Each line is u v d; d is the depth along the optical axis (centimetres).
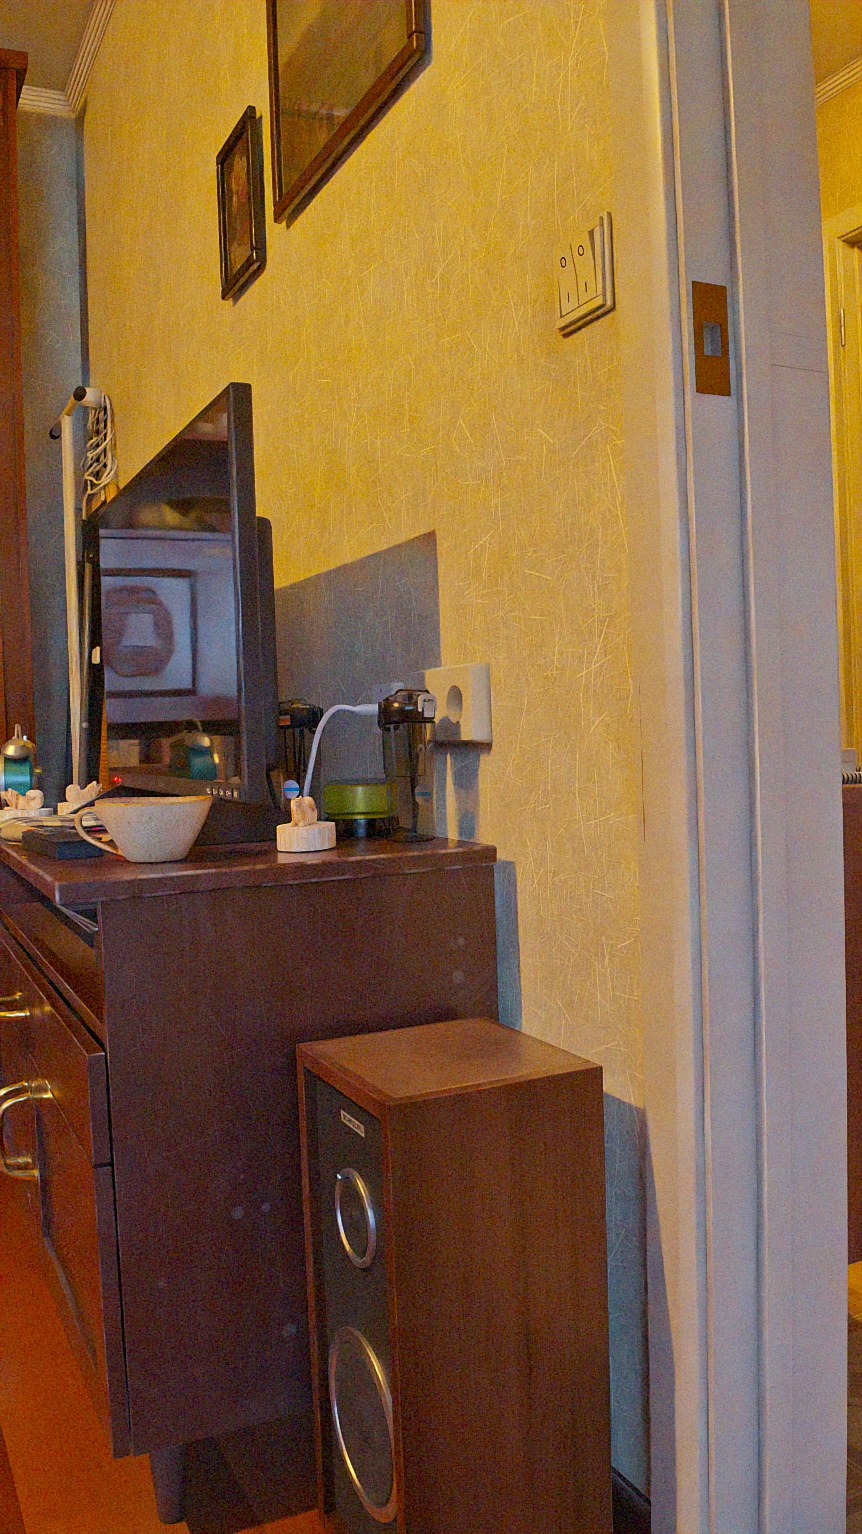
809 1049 96.6
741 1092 93.6
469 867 116.3
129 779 171.0
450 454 126.5
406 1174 88.9
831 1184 97.9
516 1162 92.9
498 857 121.2
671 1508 96.3
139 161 249.9
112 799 115.9
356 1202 97.8
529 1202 93.5
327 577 160.5
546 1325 94.4
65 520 290.8
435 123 125.9
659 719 93.6
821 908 96.8
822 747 96.6
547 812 112.2
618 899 102.3
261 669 120.6
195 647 134.5
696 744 91.8
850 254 323.1
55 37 286.3
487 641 121.1
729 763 92.5
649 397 92.6
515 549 115.2
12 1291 157.8
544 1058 99.0
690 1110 92.8
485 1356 92.0
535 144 108.1
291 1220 109.6
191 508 133.5
